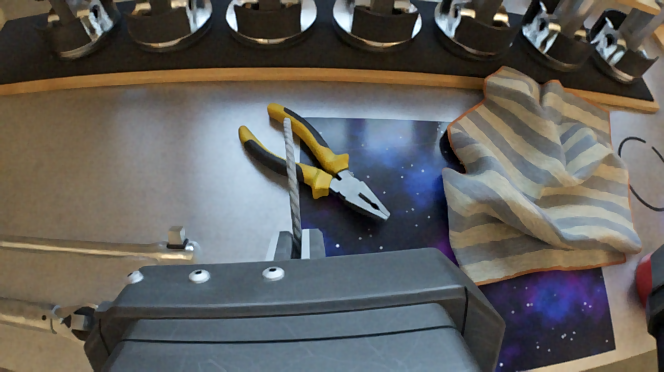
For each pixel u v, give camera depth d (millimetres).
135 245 320
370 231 353
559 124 426
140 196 358
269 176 376
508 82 387
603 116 434
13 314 273
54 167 367
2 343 277
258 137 396
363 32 406
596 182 388
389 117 417
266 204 362
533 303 326
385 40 410
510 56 456
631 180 401
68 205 348
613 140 429
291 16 385
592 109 433
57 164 369
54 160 371
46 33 362
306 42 440
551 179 354
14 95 412
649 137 439
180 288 91
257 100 419
